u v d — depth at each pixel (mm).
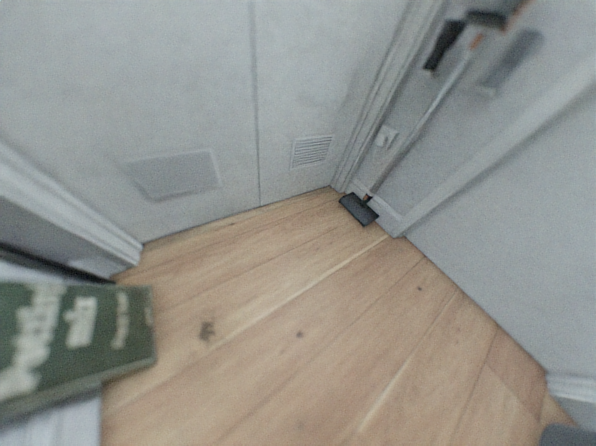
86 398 363
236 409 416
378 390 480
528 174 473
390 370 515
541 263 507
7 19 213
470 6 309
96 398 382
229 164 591
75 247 430
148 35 292
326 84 548
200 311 542
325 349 526
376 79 635
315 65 484
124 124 367
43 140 319
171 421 387
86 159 377
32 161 332
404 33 517
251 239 750
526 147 459
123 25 270
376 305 642
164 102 375
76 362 294
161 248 659
